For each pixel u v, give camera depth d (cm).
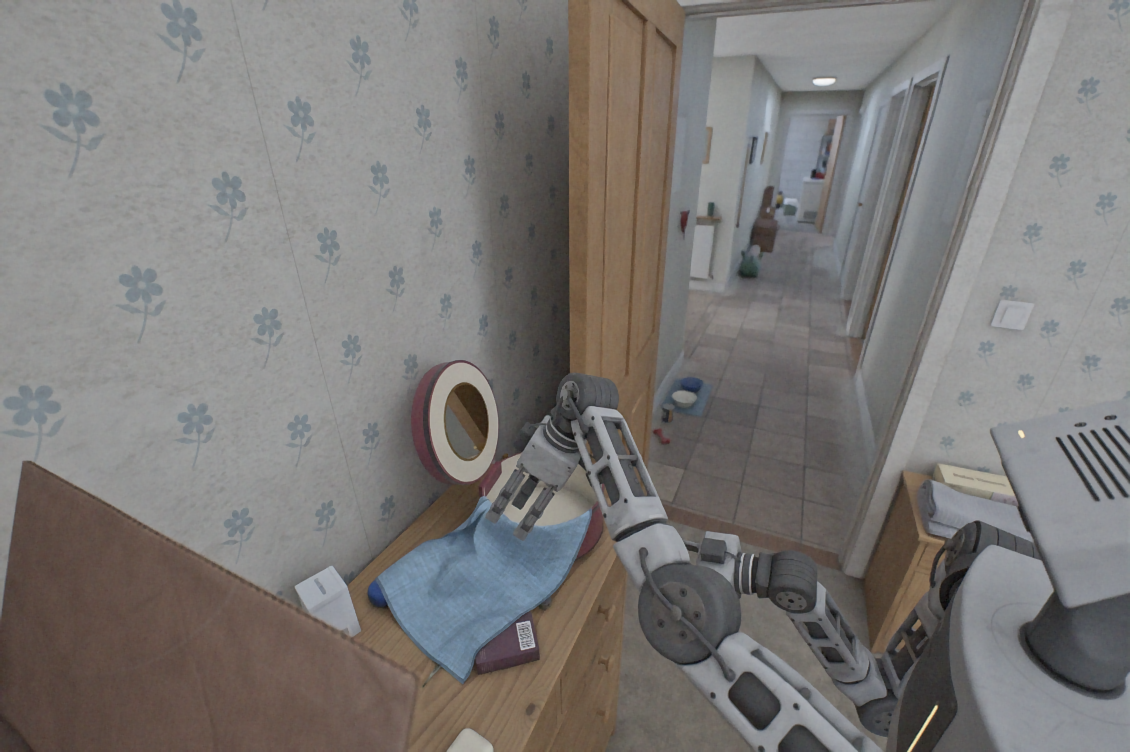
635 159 122.5
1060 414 45.3
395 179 85.7
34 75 43.3
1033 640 45.6
